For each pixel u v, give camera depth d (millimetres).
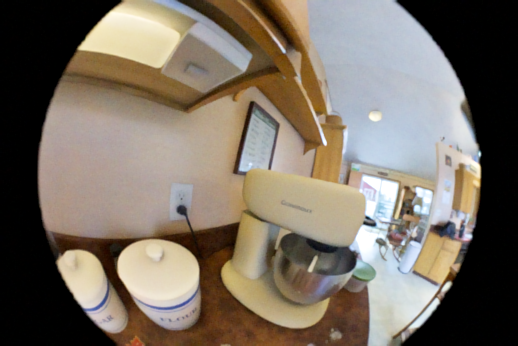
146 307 60
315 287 153
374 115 1997
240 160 466
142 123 200
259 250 288
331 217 193
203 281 258
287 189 250
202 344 66
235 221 537
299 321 143
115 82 97
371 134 2614
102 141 123
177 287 105
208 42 56
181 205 315
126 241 173
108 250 119
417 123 1212
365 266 279
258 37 68
